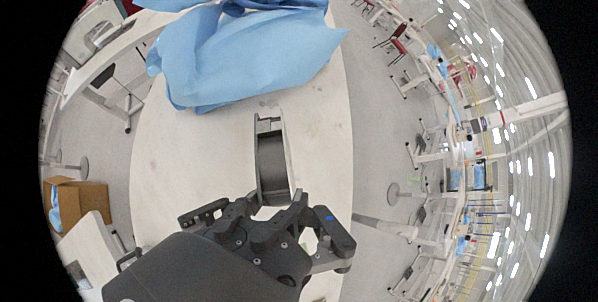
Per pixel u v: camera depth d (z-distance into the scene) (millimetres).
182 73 162
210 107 318
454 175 2409
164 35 100
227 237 66
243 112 366
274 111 398
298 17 290
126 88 380
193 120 310
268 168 152
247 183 344
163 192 246
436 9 2352
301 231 110
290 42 276
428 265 1383
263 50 280
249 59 279
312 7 275
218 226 68
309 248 369
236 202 118
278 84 306
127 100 574
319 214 102
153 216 216
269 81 284
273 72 281
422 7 2706
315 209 110
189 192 281
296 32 277
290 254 62
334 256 65
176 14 272
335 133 458
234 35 235
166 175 259
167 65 133
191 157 297
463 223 1292
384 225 502
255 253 60
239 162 345
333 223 88
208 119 327
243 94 274
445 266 960
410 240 1592
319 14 309
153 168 242
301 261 57
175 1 85
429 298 741
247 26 234
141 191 211
